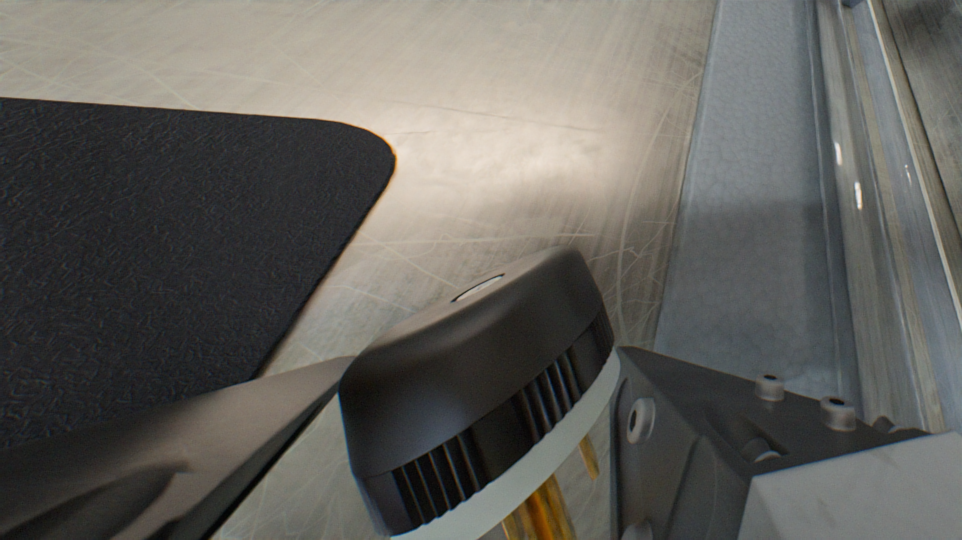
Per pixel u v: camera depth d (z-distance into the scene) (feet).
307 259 0.242
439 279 0.275
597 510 0.252
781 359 0.344
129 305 0.201
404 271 0.268
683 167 0.437
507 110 0.370
